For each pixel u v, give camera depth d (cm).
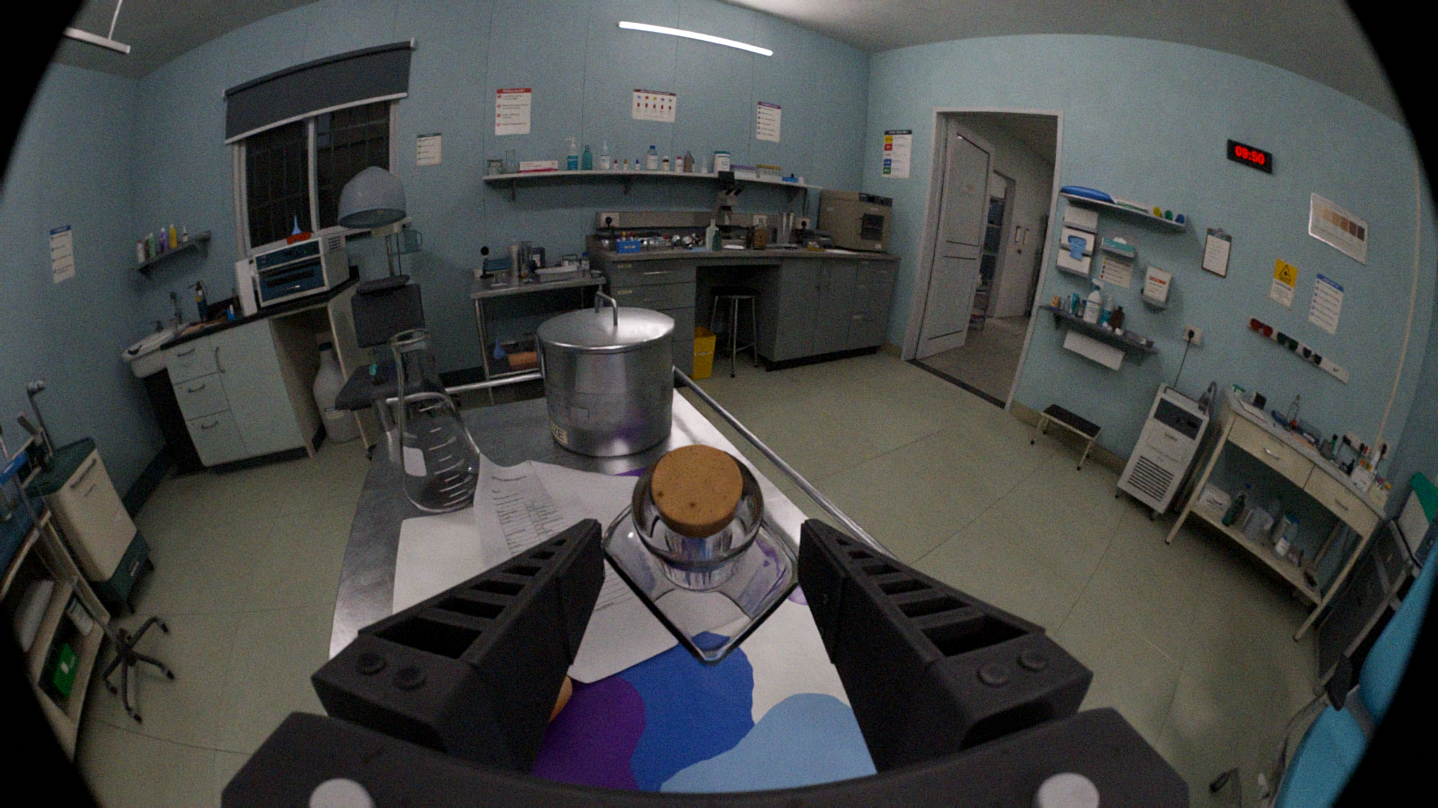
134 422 87.1
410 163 181.2
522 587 6.8
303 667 71.3
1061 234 198.7
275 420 144.7
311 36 107.7
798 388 277.8
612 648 26.3
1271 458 73.3
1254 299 92.6
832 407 254.7
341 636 21.5
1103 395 192.6
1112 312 179.3
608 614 29.0
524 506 39.3
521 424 54.0
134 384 88.9
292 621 83.5
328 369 171.0
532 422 54.6
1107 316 178.1
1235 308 105.1
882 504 172.0
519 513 38.3
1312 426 61.6
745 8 225.5
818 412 248.1
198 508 105.4
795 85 270.7
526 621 5.9
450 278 221.8
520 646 5.5
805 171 307.5
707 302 311.0
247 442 136.9
